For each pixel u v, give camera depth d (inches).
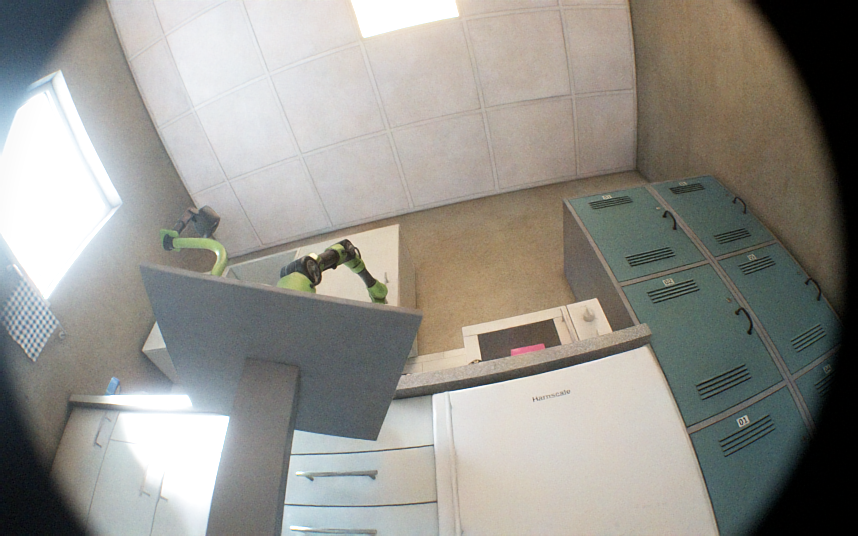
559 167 98.60
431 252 91.04
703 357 34.61
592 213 59.34
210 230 38.08
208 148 90.41
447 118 89.51
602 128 90.53
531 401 31.32
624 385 29.56
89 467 34.52
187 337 23.08
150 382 69.95
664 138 76.61
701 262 44.85
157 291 20.22
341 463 32.35
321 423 30.57
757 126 41.77
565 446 27.18
